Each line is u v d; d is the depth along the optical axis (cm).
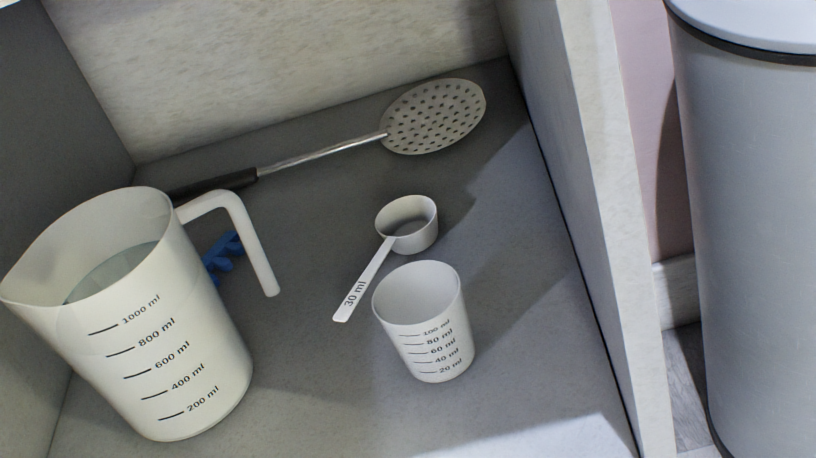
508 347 56.4
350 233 70.9
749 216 68.2
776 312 72.9
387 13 82.2
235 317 67.3
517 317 58.2
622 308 37.8
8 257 63.9
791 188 63.1
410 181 73.9
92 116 84.2
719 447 97.3
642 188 101.1
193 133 89.5
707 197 72.8
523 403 52.6
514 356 55.7
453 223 67.8
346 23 82.6
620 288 37.0
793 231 65.7
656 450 44.6
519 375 54.3
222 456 56.7
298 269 69.4
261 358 62.8
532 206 66.5
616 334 42.6
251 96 87.1
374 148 79.6
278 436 56.6
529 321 57.6
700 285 85.0
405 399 55.7
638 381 41.0
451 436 52.3
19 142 69.6
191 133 89.4
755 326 76.3
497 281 61.4
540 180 68.6
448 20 82.9
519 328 57.4
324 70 85.7
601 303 48.0
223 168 85.4
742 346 80.0
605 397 51.0
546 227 64.2
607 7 28.7
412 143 78.3
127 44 82.6
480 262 63.5
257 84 86.3
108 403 64.1
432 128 78.8
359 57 85.0
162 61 84.0
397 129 80.1
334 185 77.0
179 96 86.6
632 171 33.1
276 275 69.7
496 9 82.4
